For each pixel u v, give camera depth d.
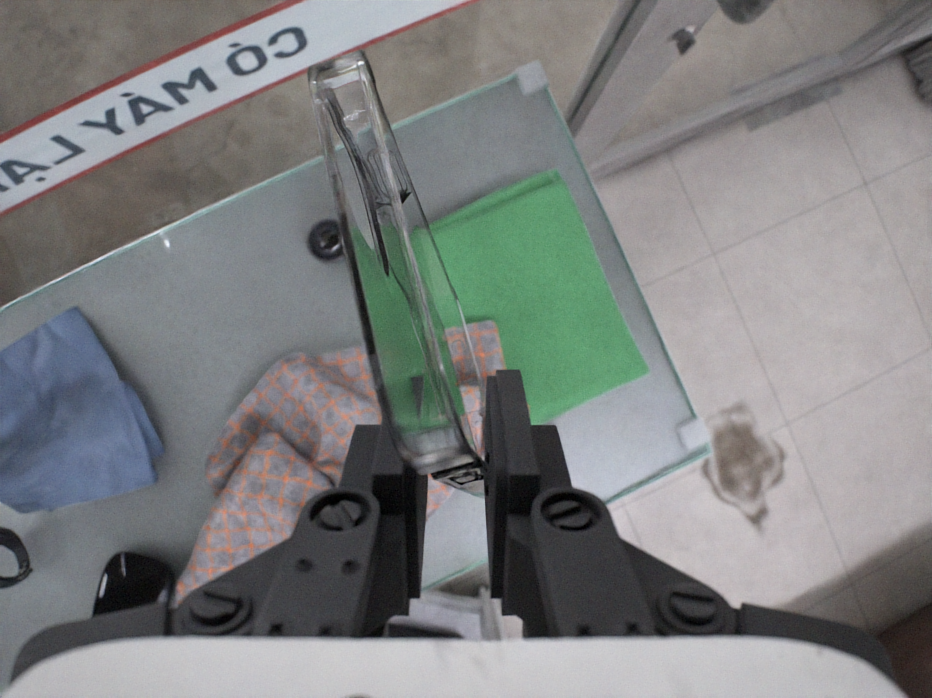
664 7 0.660
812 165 1.660
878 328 1.665
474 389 0.502
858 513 1.657
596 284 0.550
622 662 0.062
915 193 1.675
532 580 0.097
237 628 0.080
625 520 1.623
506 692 0.058
